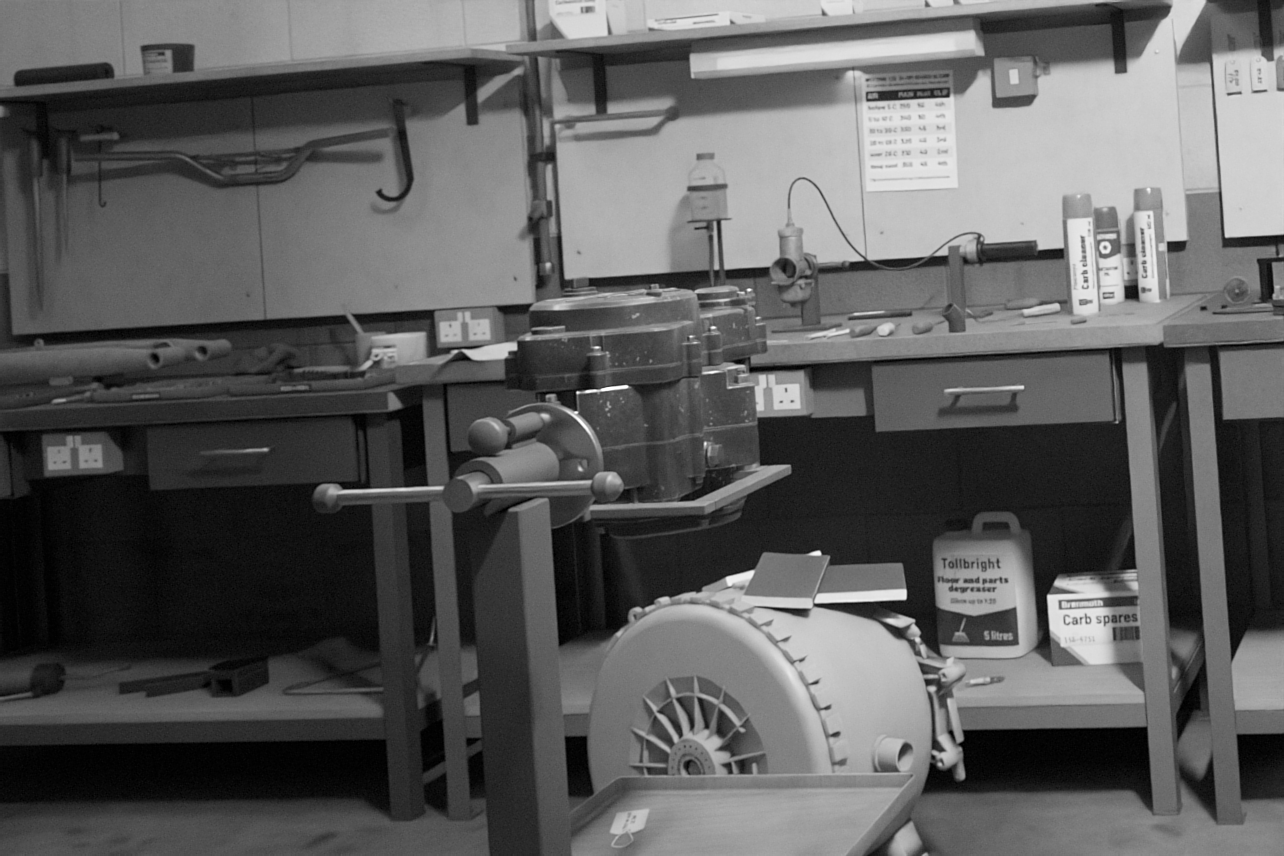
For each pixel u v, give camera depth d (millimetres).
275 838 3462
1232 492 3859
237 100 4228
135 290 4273
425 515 4181
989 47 3917
